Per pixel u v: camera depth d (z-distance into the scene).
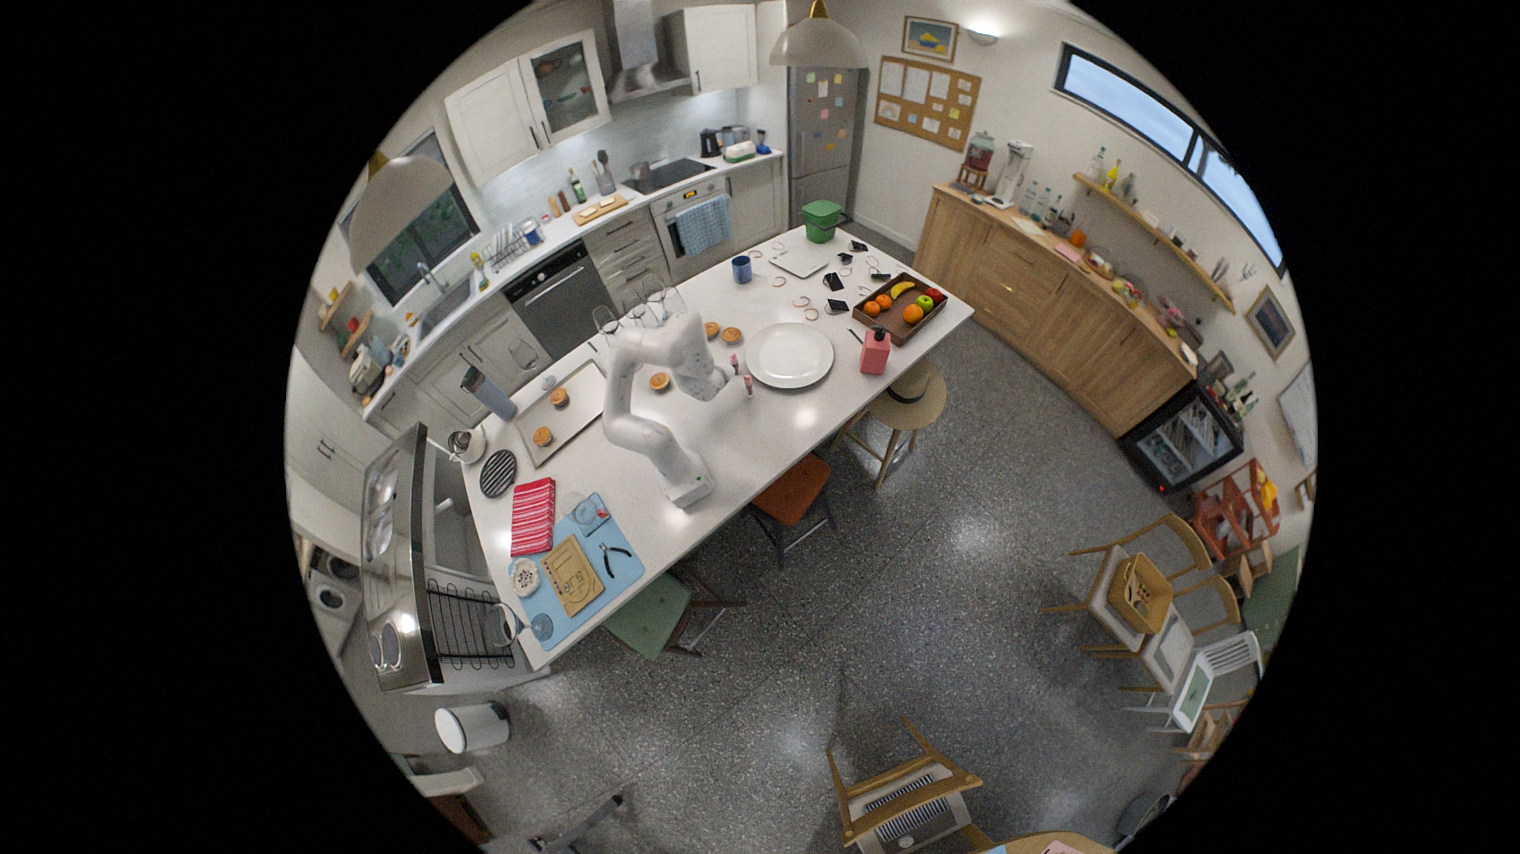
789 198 2.554
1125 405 1.823
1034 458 1.971
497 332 1.684
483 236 1.529
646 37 1.081
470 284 1.516
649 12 0.909
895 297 1.254
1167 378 1.448
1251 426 1.129
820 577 1.664
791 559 1.706
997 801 1.043
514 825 0.760
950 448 2.002
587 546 0.841
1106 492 1.849
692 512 0.896
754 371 1.092
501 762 1.016
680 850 0.934
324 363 0.680
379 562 0.736
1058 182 1.585
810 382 1.069
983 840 0.643
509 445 0.985
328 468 0.860
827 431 1.013
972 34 1.066
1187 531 0.947
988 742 1.230
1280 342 0.648
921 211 2.624
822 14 0.405
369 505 0.870
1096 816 0.787
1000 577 1.640
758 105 1.951
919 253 2.497
